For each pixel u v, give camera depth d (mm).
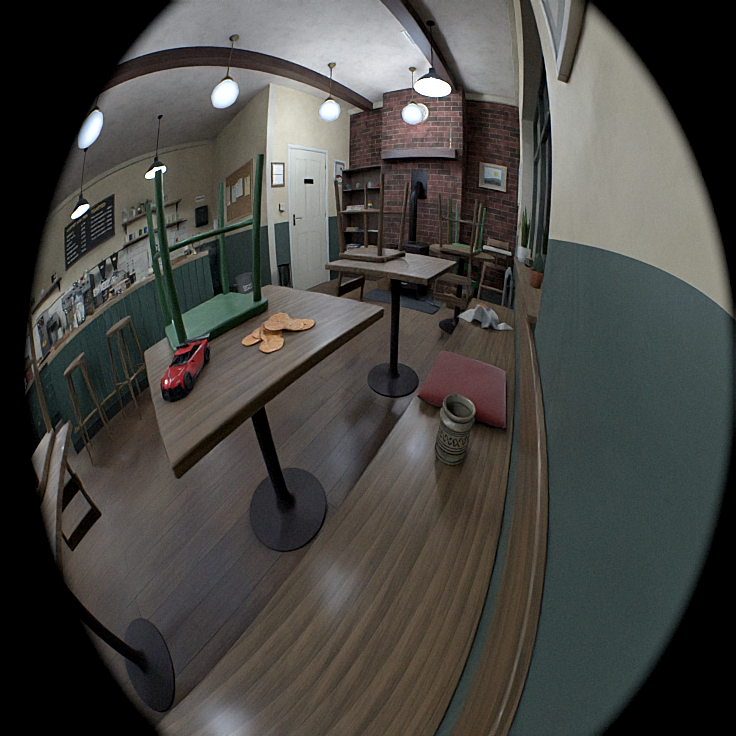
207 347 493
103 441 961
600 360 191
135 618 297
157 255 448
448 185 2978
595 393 195
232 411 368
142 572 500
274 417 1519
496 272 3388
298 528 939
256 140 2418
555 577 163
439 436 678
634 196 90
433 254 3521
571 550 154
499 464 667
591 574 102
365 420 1537
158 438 1203
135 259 2251
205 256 2077
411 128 2855
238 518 936
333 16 985
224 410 368
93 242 1186
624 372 132
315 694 234
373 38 1402
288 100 2314
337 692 245
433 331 2630
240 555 798
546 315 546
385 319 2861
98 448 878
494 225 3128
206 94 1435
